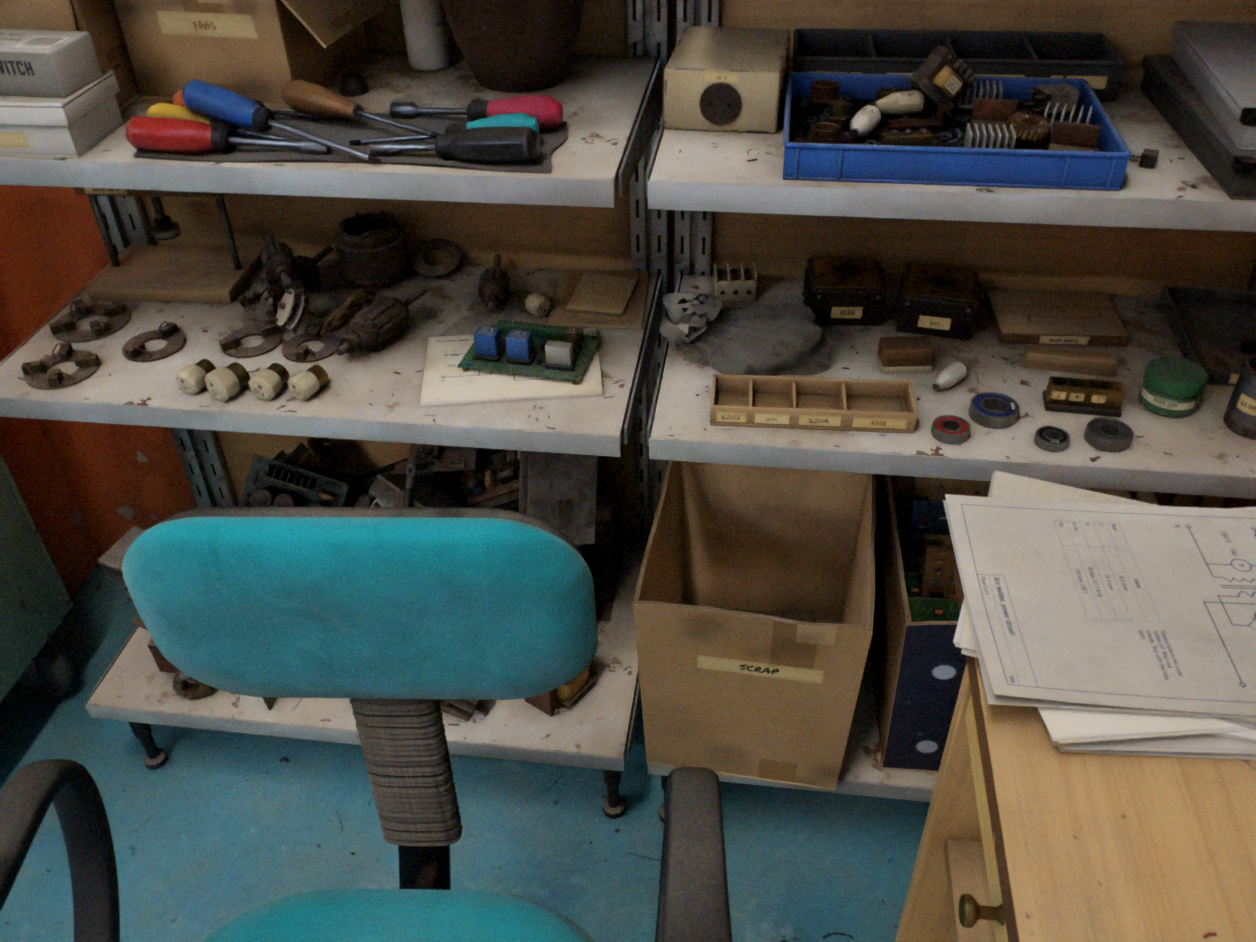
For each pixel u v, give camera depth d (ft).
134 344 4.331
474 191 3.366
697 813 2.527
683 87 3.509
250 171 3.428
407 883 3.339
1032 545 2.689
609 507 5.234
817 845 5.071
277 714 4.967
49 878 5.019
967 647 2.442
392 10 4.321
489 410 3.996
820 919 4.781
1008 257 4.613
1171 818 2.168
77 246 5.335
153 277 4.766
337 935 2.982
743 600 5.385
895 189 3.184
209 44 3.759
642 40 4.211
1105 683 2.332
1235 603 2.518
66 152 3.509
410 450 5.201
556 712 4.903
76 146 3.504
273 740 5.623
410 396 4.081
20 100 3.423
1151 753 2.285
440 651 2.690
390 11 4.325
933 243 4.620
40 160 3.507
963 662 4.167
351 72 3.965
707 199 3.278
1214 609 2.504
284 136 3.521
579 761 4.781
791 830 5.138
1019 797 2.214
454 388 4.094
